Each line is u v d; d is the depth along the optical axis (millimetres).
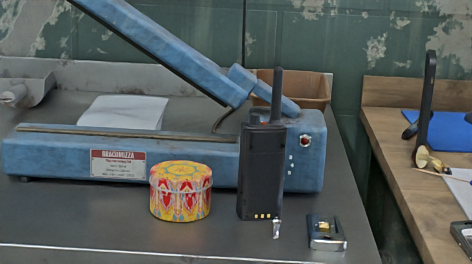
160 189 901
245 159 900
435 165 1109
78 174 1000
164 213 910
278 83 885
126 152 986
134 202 964
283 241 875
